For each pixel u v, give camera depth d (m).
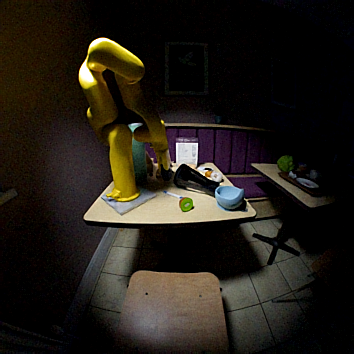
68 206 0.677
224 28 1.057
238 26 1.030
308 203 0.501
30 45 0.259
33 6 0.188
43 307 0.304
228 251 1.096
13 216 0.306
